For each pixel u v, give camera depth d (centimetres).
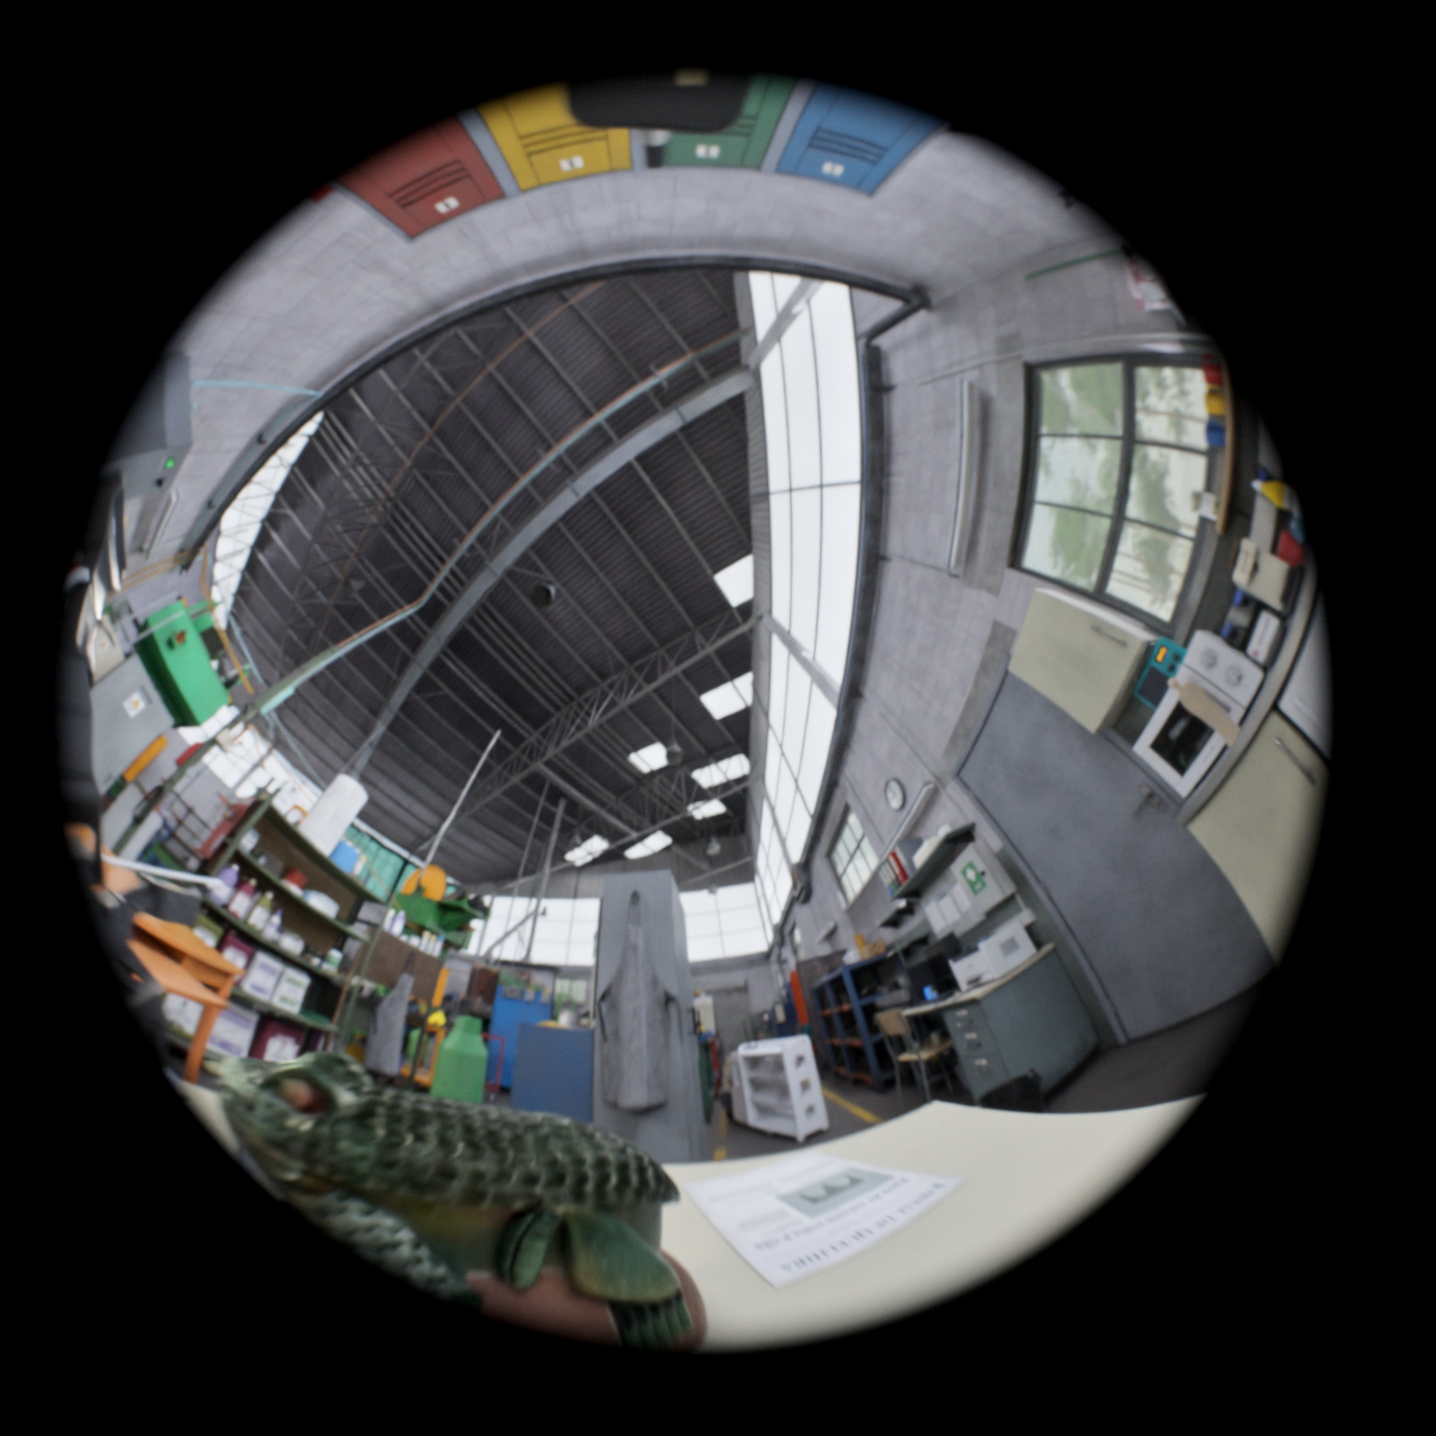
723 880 1422.1
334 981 111.5
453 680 940.5
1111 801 71.6
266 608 555.1
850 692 323.2
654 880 181.6
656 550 739.2
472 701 993.2
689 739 1173.8
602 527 705.8
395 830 1150.9
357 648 771.8
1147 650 47.7
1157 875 40.9
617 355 427.0
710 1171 18.2
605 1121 71.0
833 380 223.4
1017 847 129.2
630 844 1525.0
